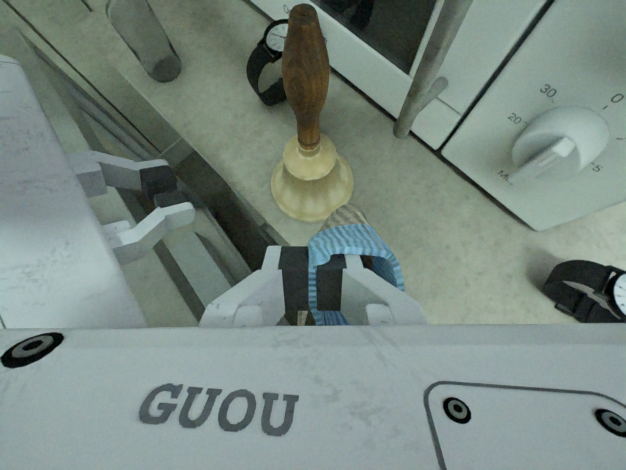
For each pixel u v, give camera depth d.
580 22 0.128
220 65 0.309
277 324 0.982
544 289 0.228
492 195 0.244
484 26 0.157
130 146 0.695
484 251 0.249
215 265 0.937
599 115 0.146
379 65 0.235
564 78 0.147
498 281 0.243
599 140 0.147
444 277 0.246
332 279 0.086
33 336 0.051
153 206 1.270
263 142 0.285
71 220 0.121
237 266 1.036
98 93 0.870
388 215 0.261
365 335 0.050
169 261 0.371
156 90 0.306
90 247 0.119
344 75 0.277
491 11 0.150
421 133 0.254
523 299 0.239
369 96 0.272
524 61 0.155
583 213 0.192
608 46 0.127
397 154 0.274
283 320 0.995
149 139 1.114
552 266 0.244
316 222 0.263
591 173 0.170
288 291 0.089
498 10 0.147
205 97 0.300
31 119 0.134
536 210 0.220
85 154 0.145
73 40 0.736
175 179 0.165
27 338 0.051
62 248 0.115
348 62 0.260
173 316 0.324
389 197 0.265
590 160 0.152
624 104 0.136
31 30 0.669
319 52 0.128
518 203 0.228
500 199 0.239
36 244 0.112
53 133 0.137
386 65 0.229
